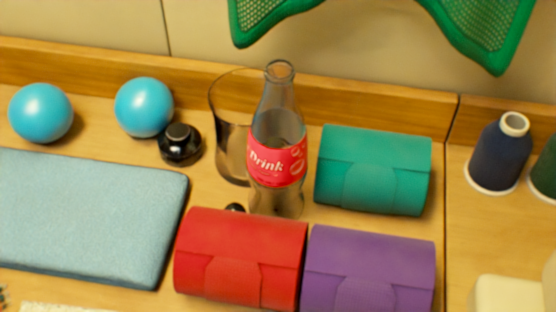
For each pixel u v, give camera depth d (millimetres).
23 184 647
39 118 665
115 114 689
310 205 662
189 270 545
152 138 719
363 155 609
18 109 666
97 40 709
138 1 654
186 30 674
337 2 612
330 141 617
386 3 603
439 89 678
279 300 545
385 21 620
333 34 644
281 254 537
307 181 682
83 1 667
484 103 664
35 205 630
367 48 651
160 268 599
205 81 705
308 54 671
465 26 528
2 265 609
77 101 755
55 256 595
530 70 637
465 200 668
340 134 624
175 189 651
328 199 630
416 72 665
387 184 605
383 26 625
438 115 684
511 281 543
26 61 730
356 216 654
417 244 549
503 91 665
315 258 535
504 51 549
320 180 615
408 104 678
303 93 693
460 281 607
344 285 529
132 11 667
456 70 653
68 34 710
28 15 697
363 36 639
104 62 709
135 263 593
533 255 626
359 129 636
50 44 716
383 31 630
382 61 661
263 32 578
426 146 615
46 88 681
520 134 615
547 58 621
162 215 629
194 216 561
